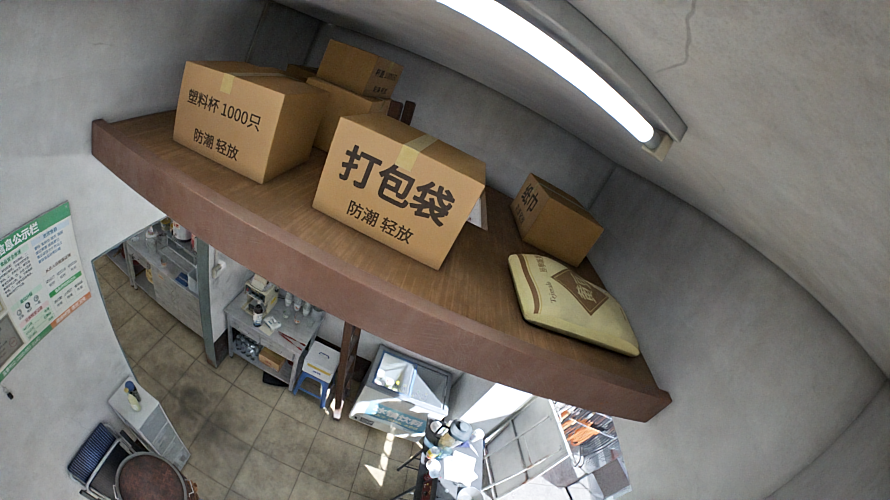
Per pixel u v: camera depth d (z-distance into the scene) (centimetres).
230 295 237.3
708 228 100.0
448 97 194.9
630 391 76.7
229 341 253.5
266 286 236.0
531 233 149.0
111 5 39.4
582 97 63.8
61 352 56.9
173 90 93.6
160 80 83.0
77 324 68.9
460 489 189.2
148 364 197.9
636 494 70.0
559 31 25.1
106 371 90.5
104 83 55.2
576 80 28.9
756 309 64.7
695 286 96.8
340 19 129.9
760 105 14.9
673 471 63.4
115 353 98.7
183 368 222.0
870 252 9.7
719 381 67.3
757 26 8.4
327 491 202.8
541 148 202.4
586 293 98.9
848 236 13.2
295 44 166.4
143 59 68.2
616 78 28.7
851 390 19.8
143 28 59.5
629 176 177.4
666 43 18.7
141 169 62.3
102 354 87.5
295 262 68.0
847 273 17.3
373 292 68.9
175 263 233.5
